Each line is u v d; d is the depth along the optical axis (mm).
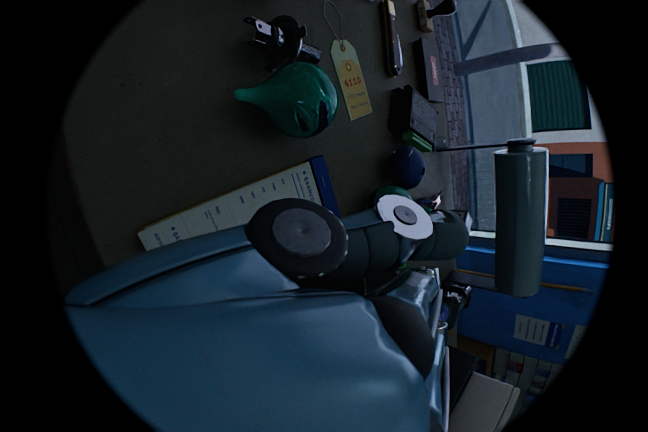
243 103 197
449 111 2786
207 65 174
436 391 53
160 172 159
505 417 297
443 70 2648
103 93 131
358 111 292
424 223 73
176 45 158
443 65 2647
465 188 3280
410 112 322
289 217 56
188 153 171
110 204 140
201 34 168
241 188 191
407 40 366
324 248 53
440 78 414
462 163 3149
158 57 151
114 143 139
